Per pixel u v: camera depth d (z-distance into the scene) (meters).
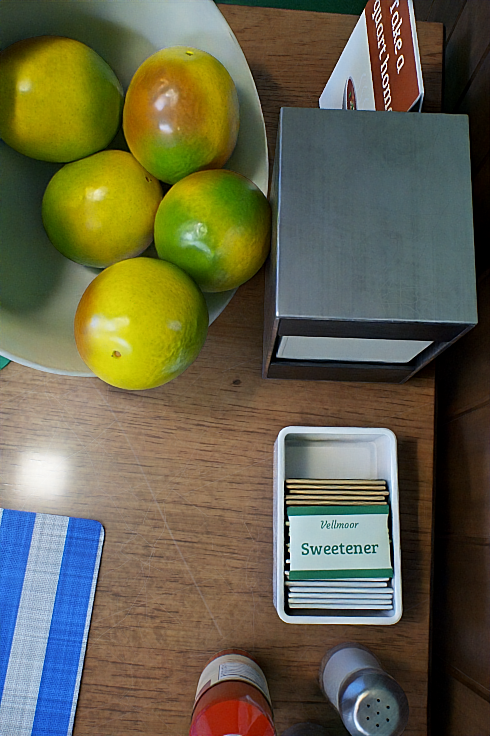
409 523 0.452
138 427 0.462
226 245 0.379
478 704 0.406
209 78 0.384
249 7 0.538
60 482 0.453
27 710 0.420
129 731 0.420
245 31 0.533
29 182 0.456
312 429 0.414
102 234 0.413
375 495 0.417
